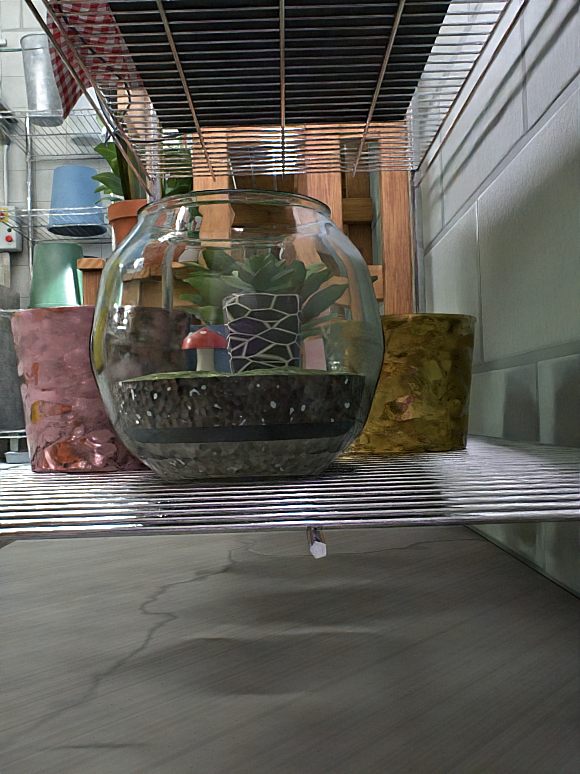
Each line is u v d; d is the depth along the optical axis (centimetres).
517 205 89.4
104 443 56.6
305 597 78.5
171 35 86.1
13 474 57.0
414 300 140.3
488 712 47.7
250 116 113.1
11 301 368.6
